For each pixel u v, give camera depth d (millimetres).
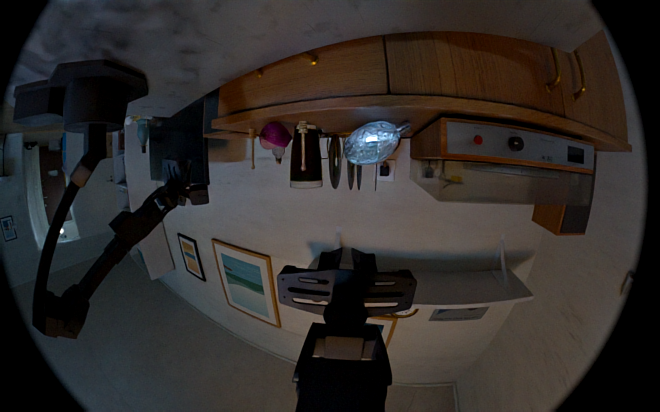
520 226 492
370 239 739
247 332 1206
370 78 270
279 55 226
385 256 726
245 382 817
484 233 564
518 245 498
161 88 253
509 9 62
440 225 632
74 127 115
